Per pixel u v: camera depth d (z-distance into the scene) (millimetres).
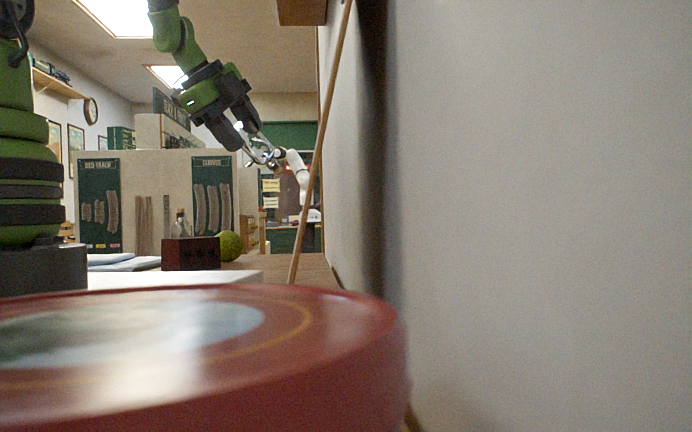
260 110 8318
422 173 260
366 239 501
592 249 109
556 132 122
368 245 487
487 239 171
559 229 122
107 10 4815
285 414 89
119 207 2771
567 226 119
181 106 923
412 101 278
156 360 109
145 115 2807
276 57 6449
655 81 88
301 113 8370
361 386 104
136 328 140
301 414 91
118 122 8112
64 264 502
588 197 109
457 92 198
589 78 108
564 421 123
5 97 498
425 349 265
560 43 119
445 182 218
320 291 190
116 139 2826
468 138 187
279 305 168
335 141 909
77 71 6667
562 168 120
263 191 9043
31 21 537
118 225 2771
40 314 165
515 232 148
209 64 822
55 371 103
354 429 102
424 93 251
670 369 86
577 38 112
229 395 85
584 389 113
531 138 136
